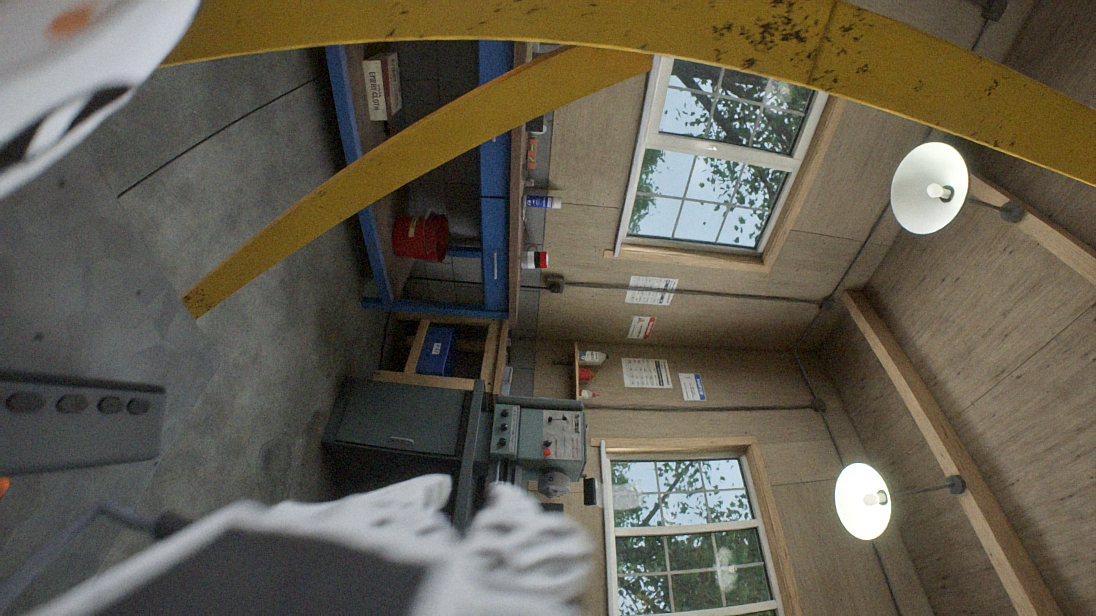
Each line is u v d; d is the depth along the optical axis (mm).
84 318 157
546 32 274
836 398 2795
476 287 2749
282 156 1226
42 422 100
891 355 2163
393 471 1809
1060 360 1196
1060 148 280
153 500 711
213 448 947
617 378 2868
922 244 2077
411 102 1861
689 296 2755
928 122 290
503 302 2012
